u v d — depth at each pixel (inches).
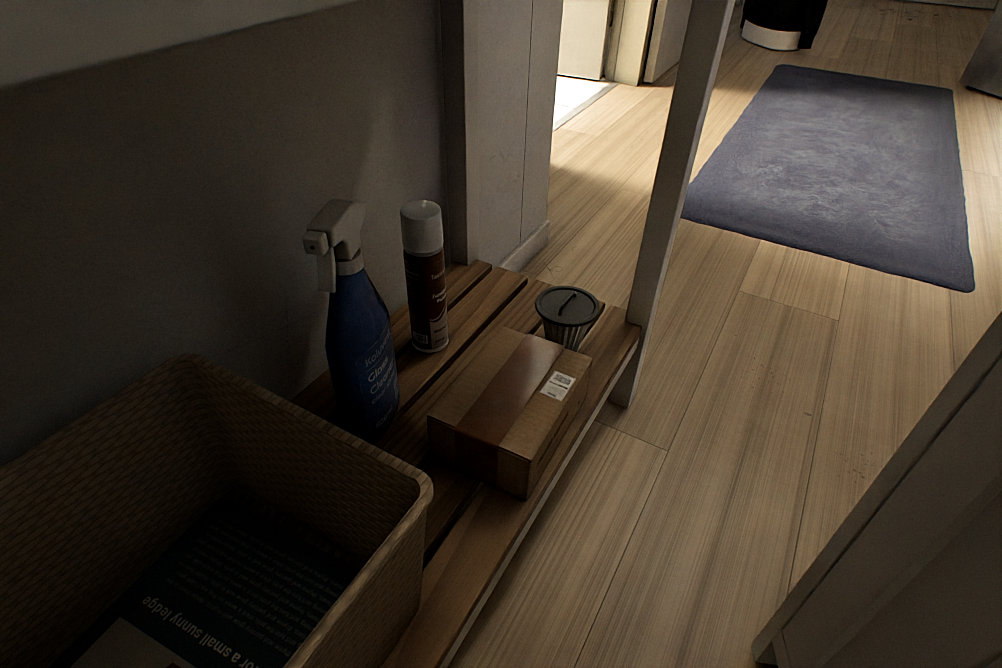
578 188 60.08
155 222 19.21
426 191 32.58
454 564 21.10
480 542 21.79
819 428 35.28
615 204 57.47
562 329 28.36
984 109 81.55
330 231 18.66
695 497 31.30
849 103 82.00
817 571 20.33
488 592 21.44
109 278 18.50
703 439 34.43
